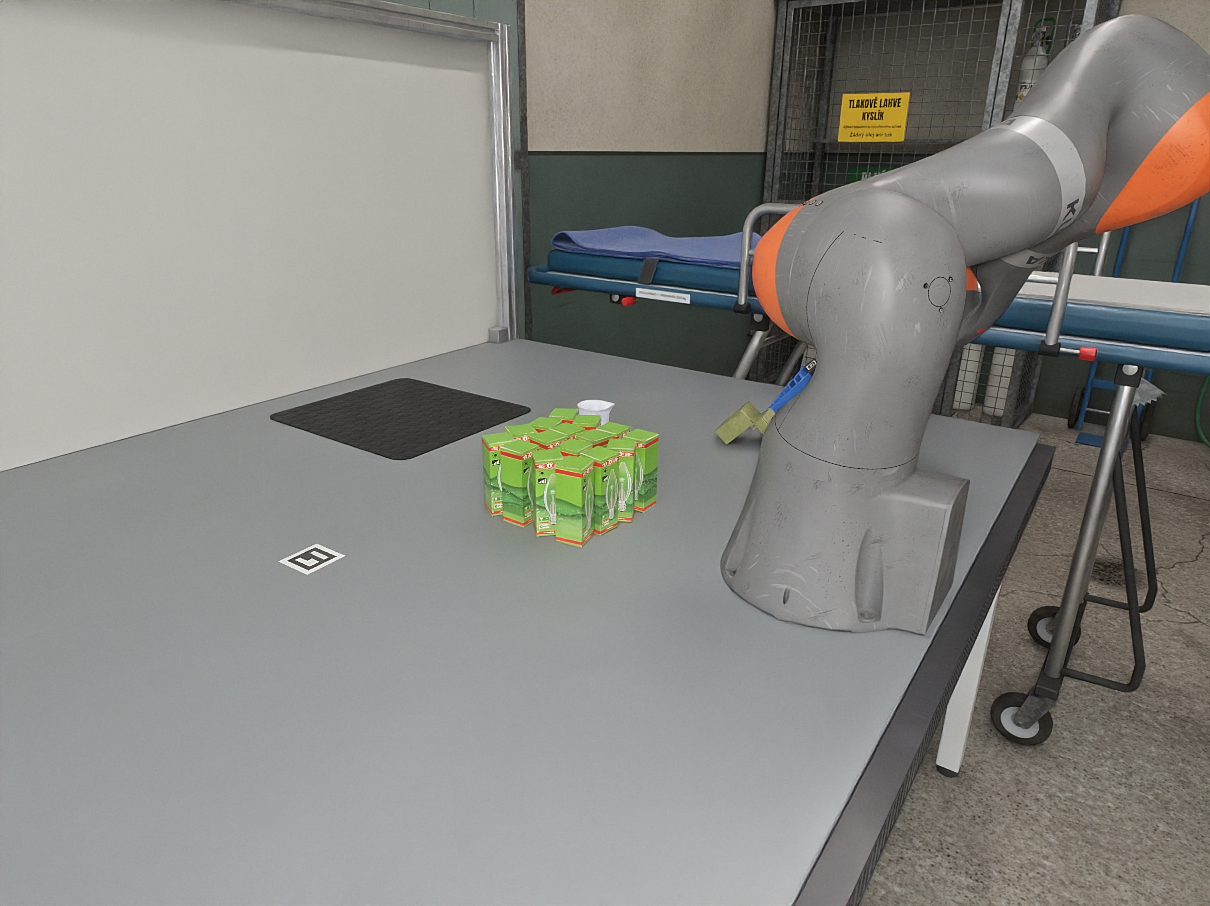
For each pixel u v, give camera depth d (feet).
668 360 11.675
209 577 3.045
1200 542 8.874
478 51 6.007
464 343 6.555
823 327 2.515
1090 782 5.472
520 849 1.877
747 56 11.571
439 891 1.769
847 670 2.535
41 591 2.938
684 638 2.693
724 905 1.743
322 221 5.216
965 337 3.905
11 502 3.664
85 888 1.768
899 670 2.538
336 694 2.401
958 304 2.421
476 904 1.739
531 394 5.346
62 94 3.878
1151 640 7.077
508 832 1.923
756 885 1.791
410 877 1.802
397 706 2.352
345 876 1.803
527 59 8.068
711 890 1.778
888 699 2.403
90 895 1.751
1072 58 2.804
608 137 9.397
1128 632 7.192
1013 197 2.612
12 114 3.732
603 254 6.892
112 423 4.400
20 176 3.809
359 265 5.531
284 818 1.957
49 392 4.110
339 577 3.053
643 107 9.820
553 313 9.298
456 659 2.571
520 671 2.515
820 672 2.524
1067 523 9.299
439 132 5.864
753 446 4.446
